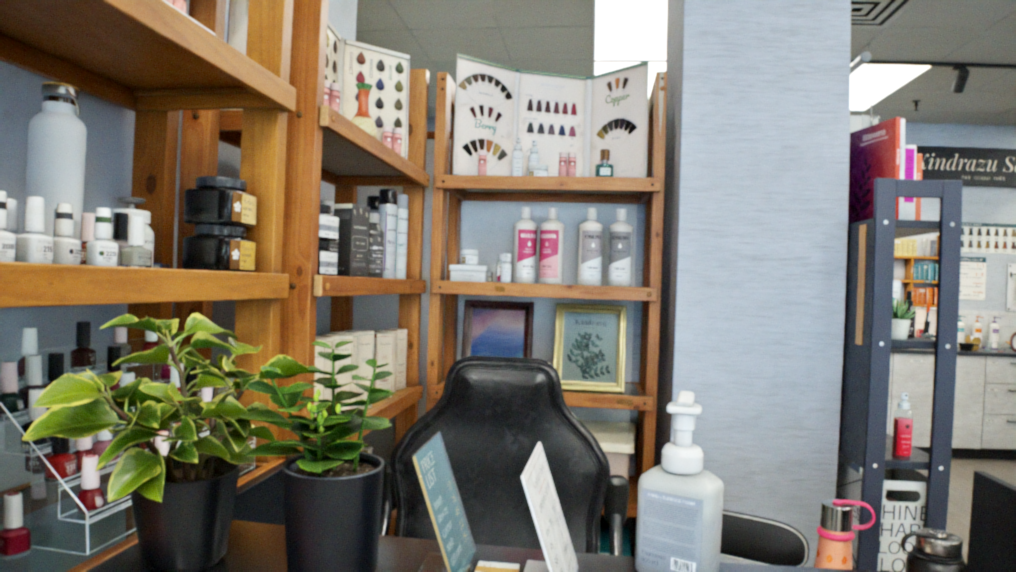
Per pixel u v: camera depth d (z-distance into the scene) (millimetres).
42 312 1064
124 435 589
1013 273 5664
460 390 1674
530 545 1610
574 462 1634
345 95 1825
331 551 585
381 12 3865
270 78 1105
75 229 877
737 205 1872
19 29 878
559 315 2220
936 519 1644
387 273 1879
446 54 4570
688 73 1888
